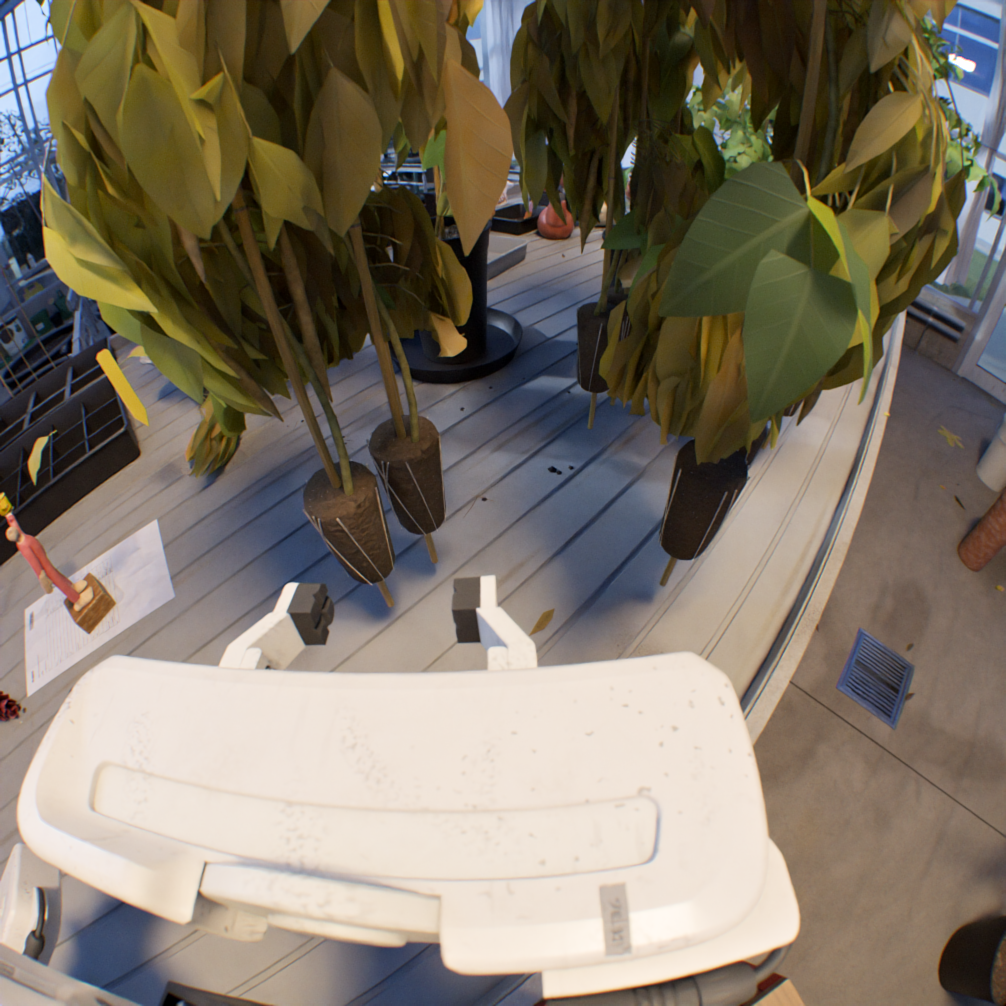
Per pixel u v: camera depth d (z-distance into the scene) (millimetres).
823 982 504
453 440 647
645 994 53
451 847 77
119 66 69
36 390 846
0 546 497
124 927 216
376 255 280
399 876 71
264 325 242
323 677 112
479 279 680
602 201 450
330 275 250
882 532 1379
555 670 112
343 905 56
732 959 56
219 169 109
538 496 569
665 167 327
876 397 687
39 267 3607
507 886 68
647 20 216
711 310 149
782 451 608
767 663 385
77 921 203
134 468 652
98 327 3380
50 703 366
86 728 89
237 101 96
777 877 69
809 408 234
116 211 117
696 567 490
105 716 94
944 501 1453
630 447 623
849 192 167
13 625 434
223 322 210
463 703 105
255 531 548
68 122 74
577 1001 54
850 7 92
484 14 2831
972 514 1389
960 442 1710
